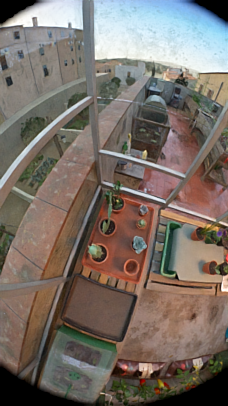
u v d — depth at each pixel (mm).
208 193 1901
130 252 687
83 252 678
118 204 655
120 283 595
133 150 1657
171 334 826
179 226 704
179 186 643
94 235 729
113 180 1585
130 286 586
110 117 1017
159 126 1559
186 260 577
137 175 1425
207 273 490
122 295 557
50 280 434
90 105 423
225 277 548
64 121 294
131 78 24482
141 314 1014
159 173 2068
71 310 489
